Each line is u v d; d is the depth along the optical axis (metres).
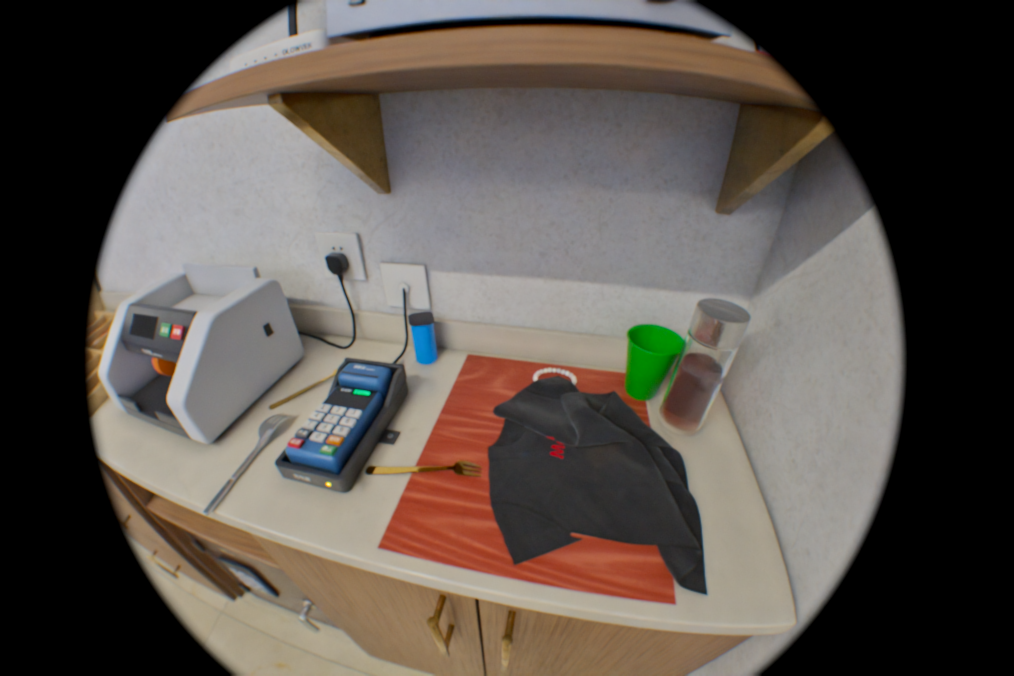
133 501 0.658
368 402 0.494
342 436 0.443
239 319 0.500
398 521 0.400
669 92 0.375
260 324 0.541
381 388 0.518
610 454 0.465
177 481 0.429
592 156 0.463
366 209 0.573
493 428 0.517
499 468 0.456
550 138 0.461
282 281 0.695
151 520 0.706
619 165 0.463
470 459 0.472
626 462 0.453
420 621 0.531
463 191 0.526
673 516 0.385
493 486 0.436
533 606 0.341
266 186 0.580
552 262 0.562
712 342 0.414
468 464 0.456
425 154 0.505
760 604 0.312
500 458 0.468
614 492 0.426
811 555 0.311
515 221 0.537
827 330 0.345
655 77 0.252
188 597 1.027
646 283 0.550
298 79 0.256
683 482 0.436
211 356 0.461
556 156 0.473
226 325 0.479
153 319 0.479
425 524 0.397
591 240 0.530
